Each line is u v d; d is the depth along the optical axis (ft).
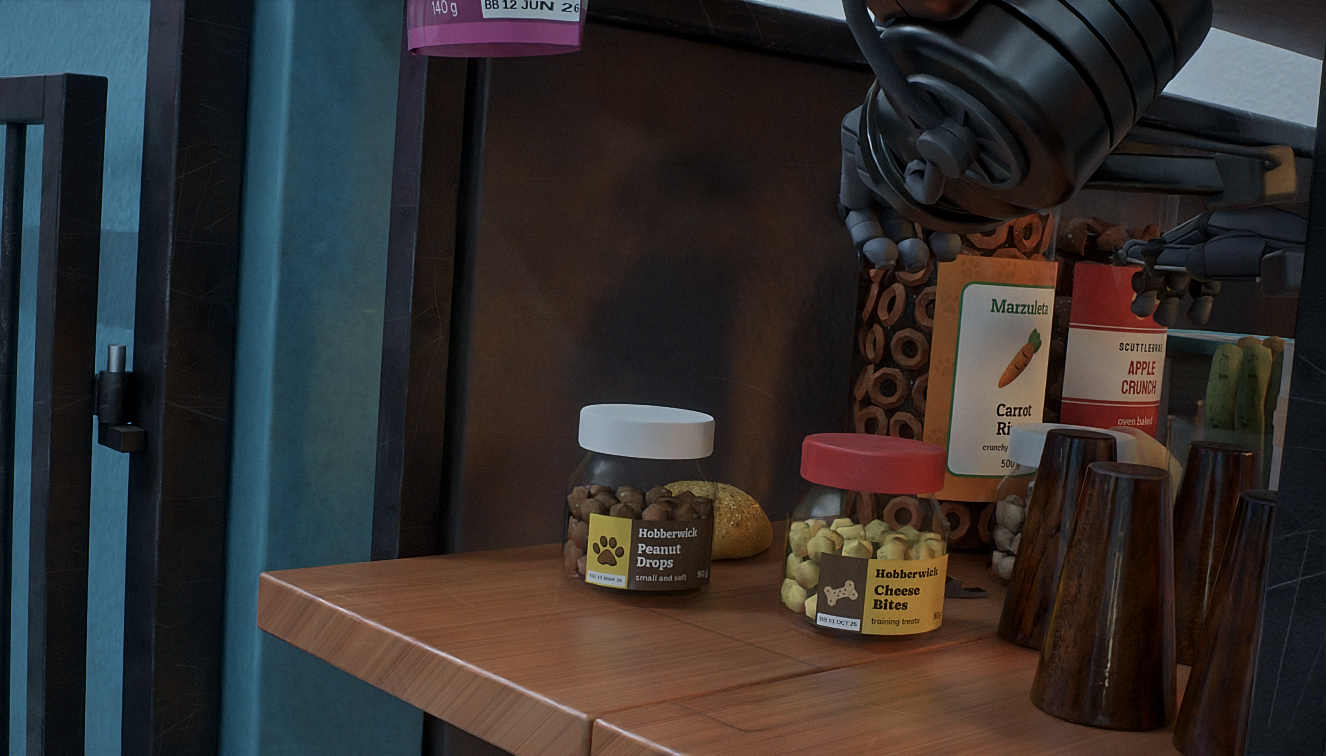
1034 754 1.801
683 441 2.373
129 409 2.727
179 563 2.708
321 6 2.646
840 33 3.444
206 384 2.701
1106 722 1.910
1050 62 1.297
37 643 2.741
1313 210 1.442
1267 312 4.989
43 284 2.690
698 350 3.333
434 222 2.551
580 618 2.277
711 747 1.749
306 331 2.708
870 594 2.193
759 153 3.380
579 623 2.248
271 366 2.675
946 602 2.550
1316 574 1.444
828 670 2.114
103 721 3.224
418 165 2.521
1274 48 5.288
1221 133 4.597
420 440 2.586
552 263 3.045
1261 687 1.485
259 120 2.688
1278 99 5.282
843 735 1.825
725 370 3.394
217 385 2.715
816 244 3.534
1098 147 1.345
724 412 3.408
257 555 2.713
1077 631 1.937
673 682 1.991
